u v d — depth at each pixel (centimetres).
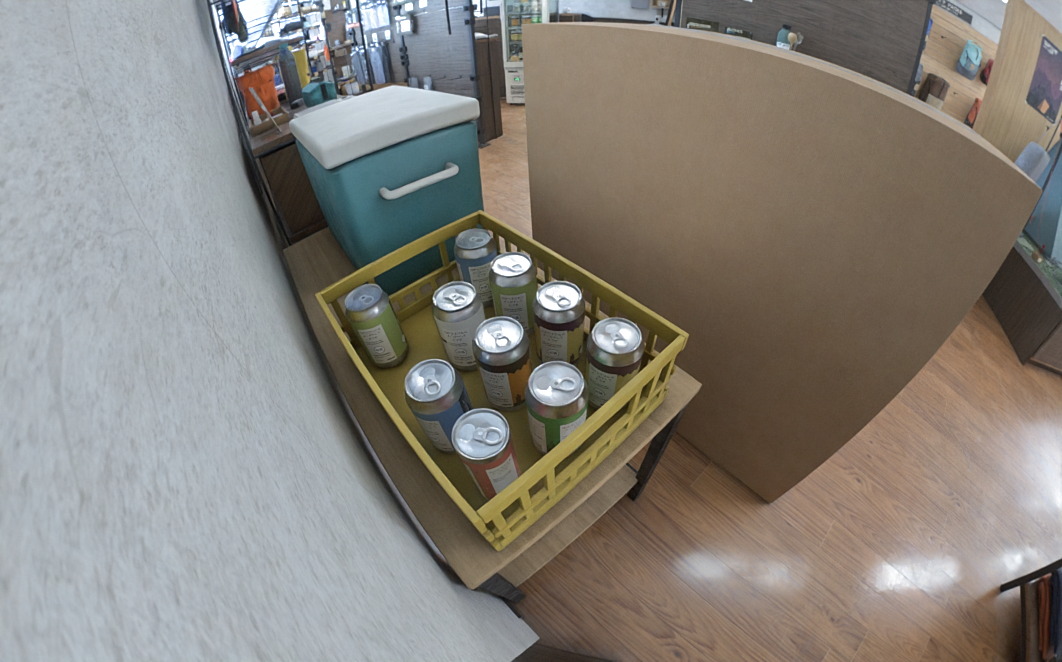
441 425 38.6
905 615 56.4
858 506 81.2
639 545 80.9
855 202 40.0
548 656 47.5
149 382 7.2
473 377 53.0
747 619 65.8
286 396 23.7
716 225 60.0
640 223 72.7
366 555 18.2
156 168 12.4
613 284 89.3
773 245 53.7
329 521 16.6
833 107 35.4
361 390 52.0
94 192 5.9
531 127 79.5
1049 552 46.9
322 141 44.8
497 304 53.3
